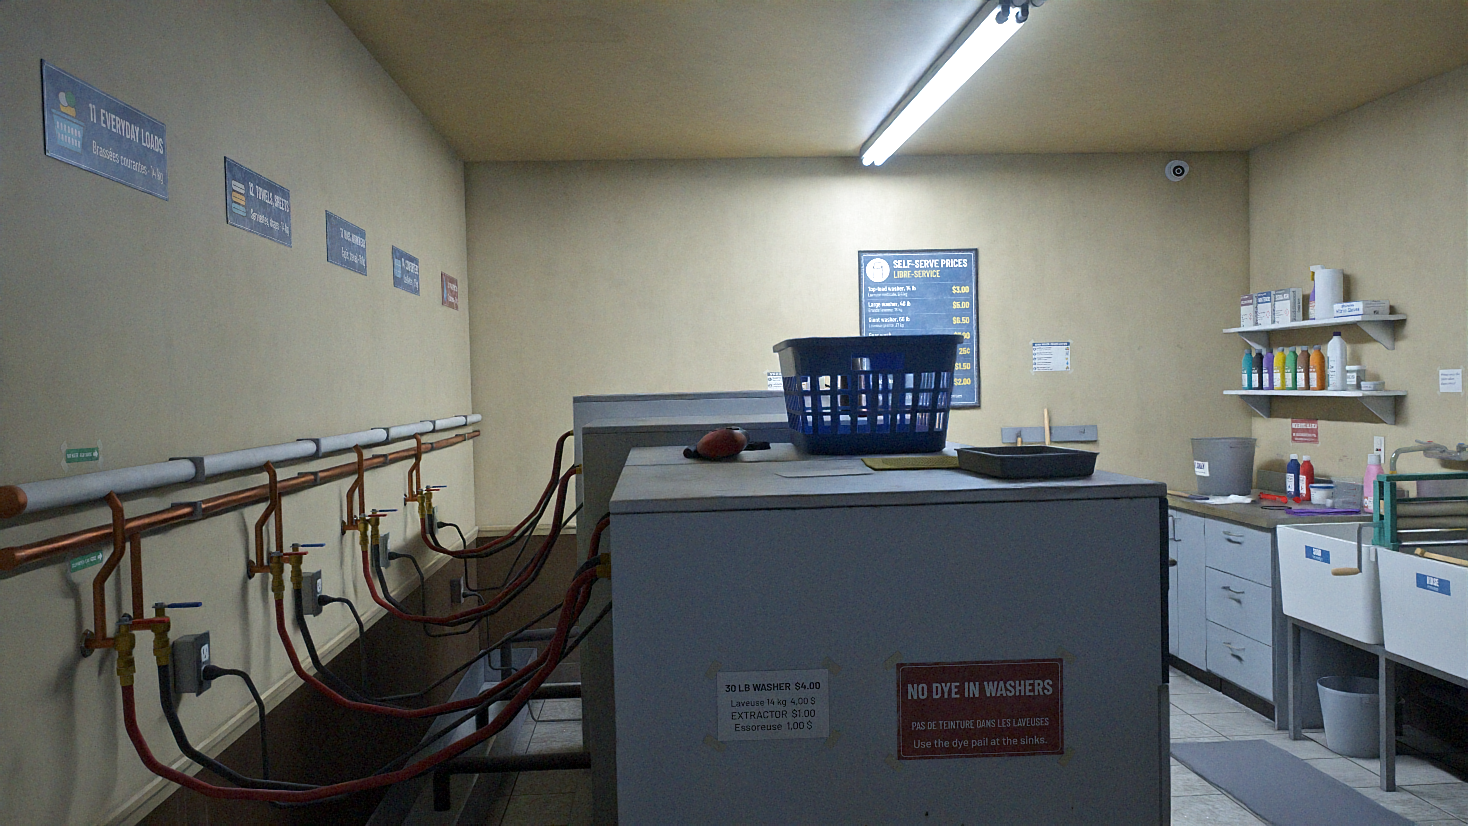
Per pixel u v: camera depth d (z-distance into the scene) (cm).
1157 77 458.5
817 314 605.4
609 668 331.5
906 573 178.5
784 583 177.4
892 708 179.0
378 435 374.6
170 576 225.3
